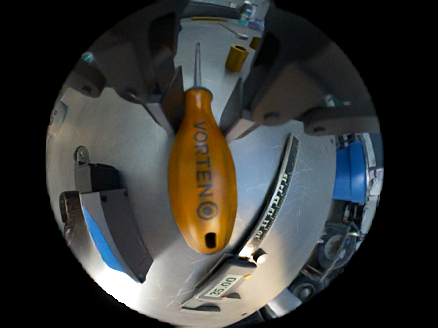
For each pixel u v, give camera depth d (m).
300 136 0.094
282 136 0.087
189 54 0.090
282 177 0.072
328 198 0.094
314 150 0.098
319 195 0.089
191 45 0.096
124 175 0.058
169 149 0.067
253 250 0.058
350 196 0.348
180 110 0.051
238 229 0.066
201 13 0.171
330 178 0.101
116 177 0.053
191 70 0.083
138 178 0.060
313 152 0.096
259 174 0.076
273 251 0.066
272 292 0.052
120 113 0.063
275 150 0.083
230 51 0.070
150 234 0.054
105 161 0.055
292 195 0.079
